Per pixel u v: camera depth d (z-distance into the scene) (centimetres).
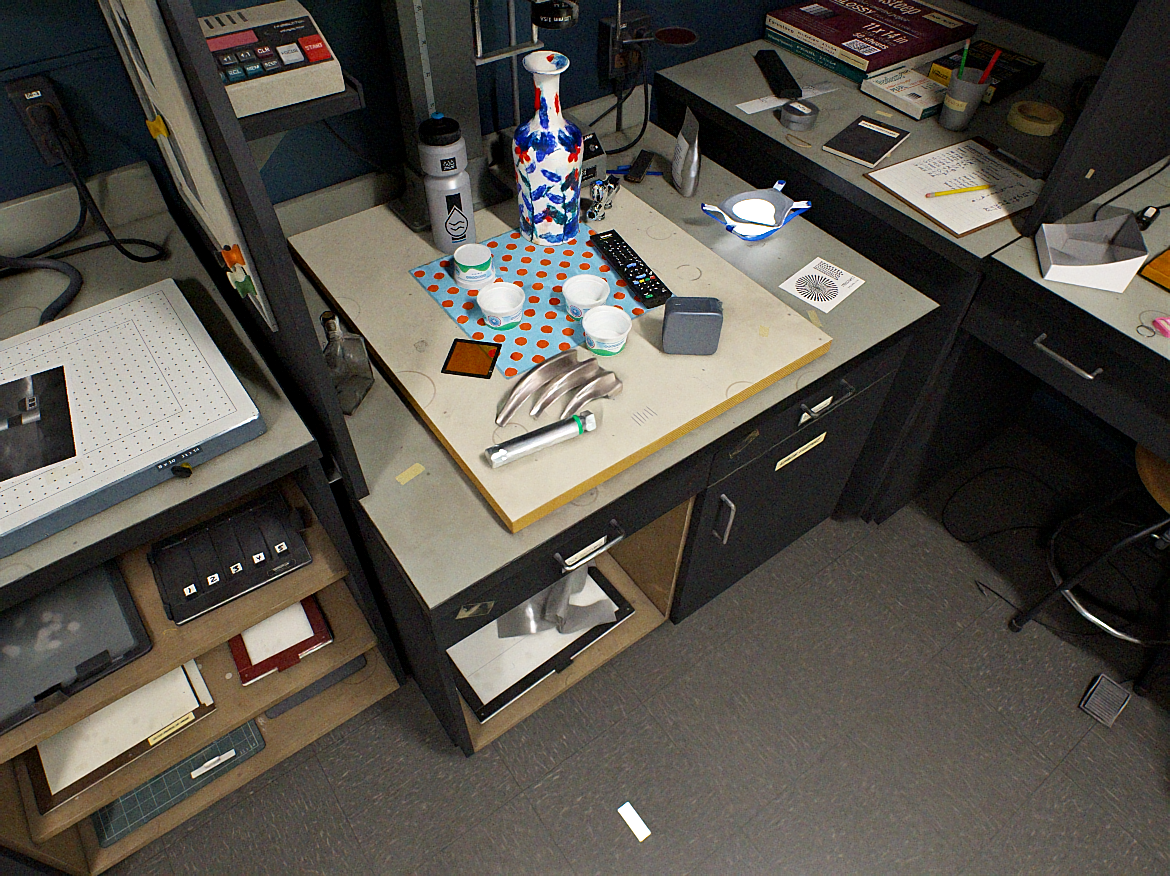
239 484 86.6
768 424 122.5
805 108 148.7
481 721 144.6
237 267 88.7
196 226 117.0
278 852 140.6
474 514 99.8
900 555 185.6
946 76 161.1
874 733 157.0
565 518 99.6
